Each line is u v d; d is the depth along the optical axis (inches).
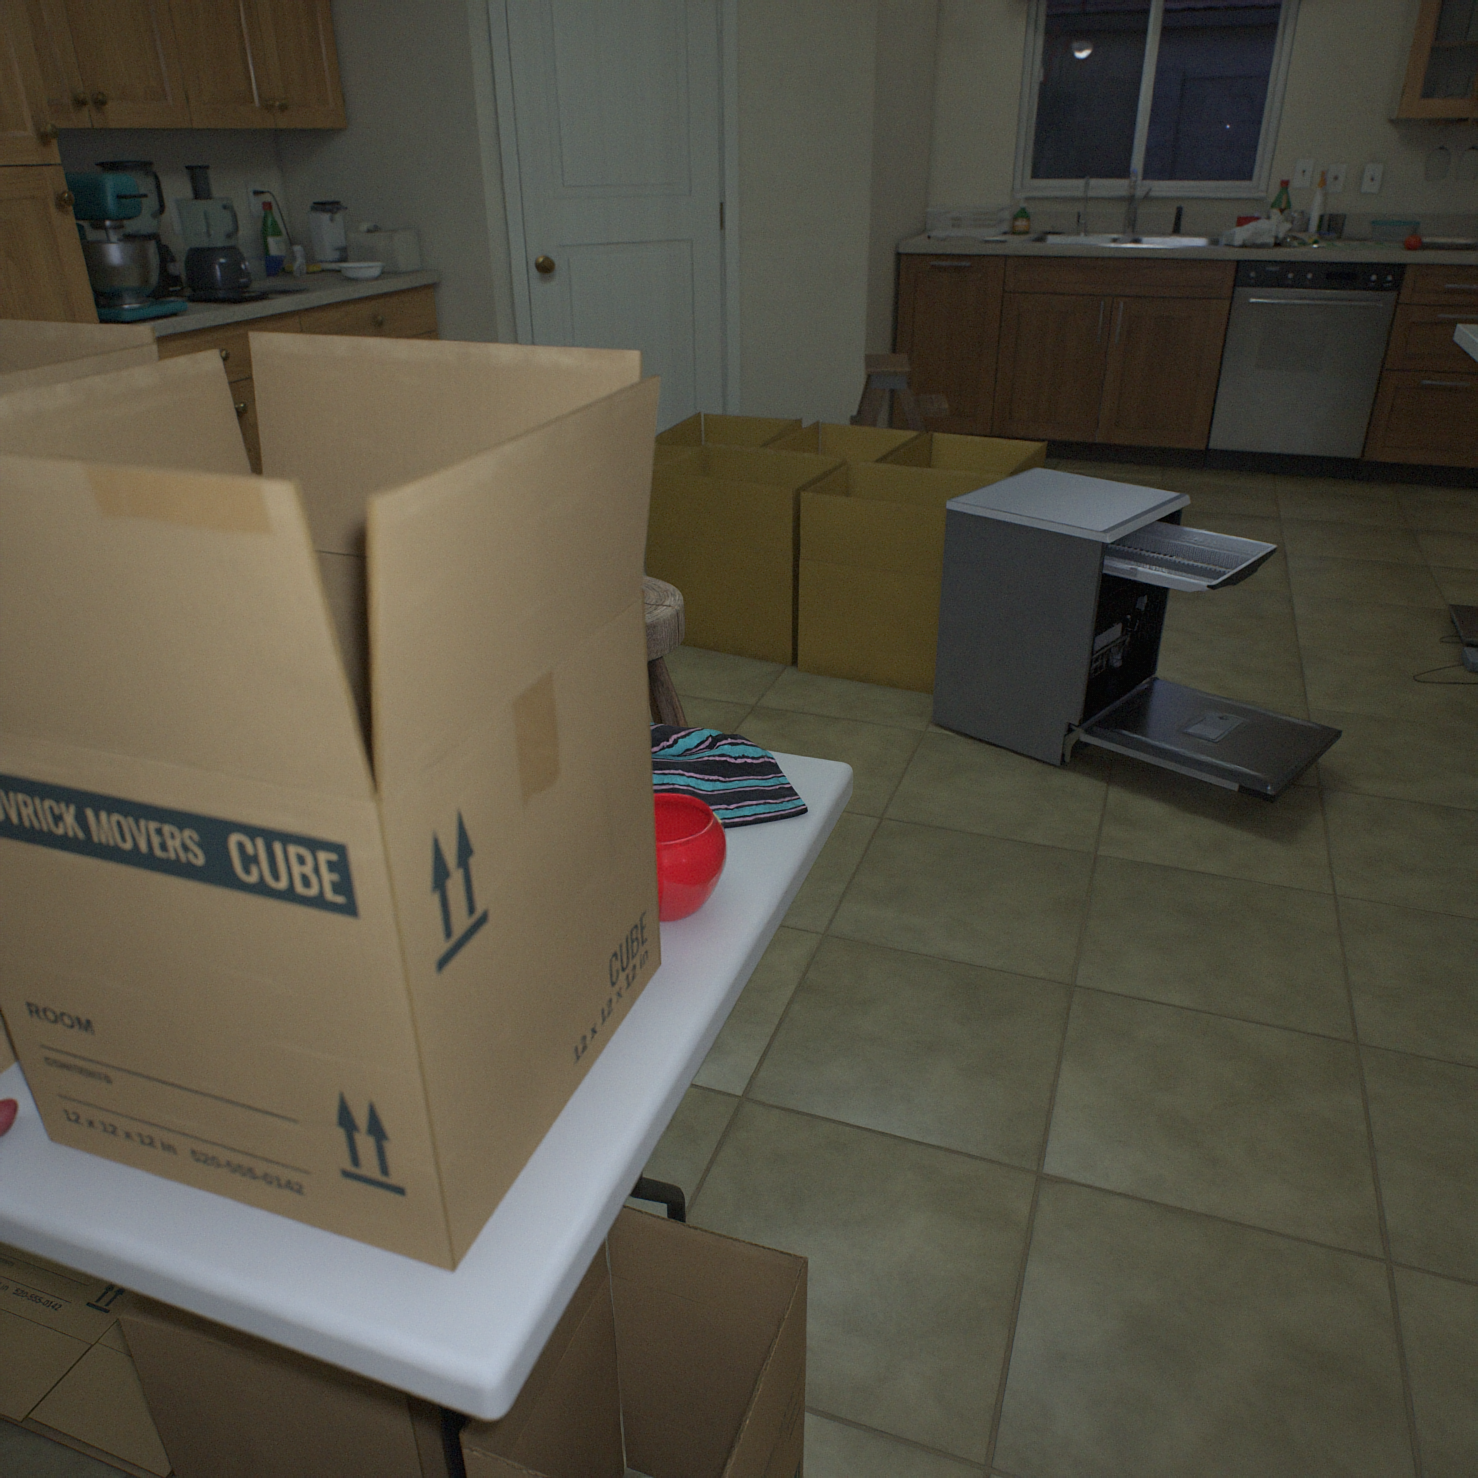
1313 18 192.45
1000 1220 64.98
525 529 24.87
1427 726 118.04
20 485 21.15
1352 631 140.49
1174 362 199.21
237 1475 48.73
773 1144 70.03
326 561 35.70
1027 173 217.92
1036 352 205.93
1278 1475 52.54
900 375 166.48
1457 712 120.80
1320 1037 77.82
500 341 171.31
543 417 31.81
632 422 28.64
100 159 143.63
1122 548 105.05
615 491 28.81
